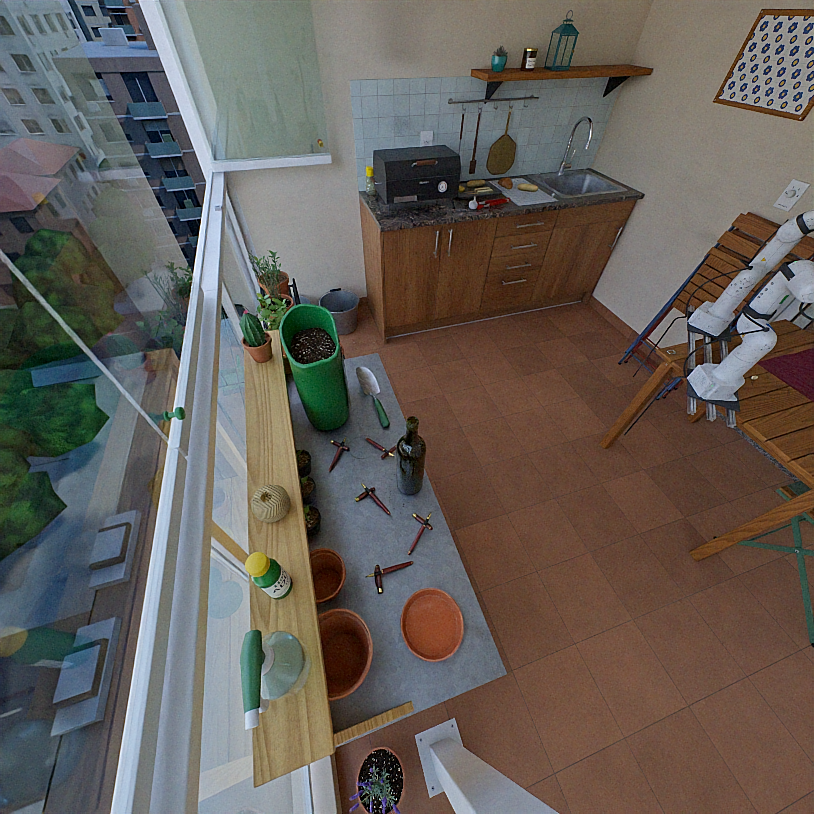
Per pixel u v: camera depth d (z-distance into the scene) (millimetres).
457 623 776
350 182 2346
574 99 2388
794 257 1749
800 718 1335
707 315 1611
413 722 1310
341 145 2183
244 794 1189
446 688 708
